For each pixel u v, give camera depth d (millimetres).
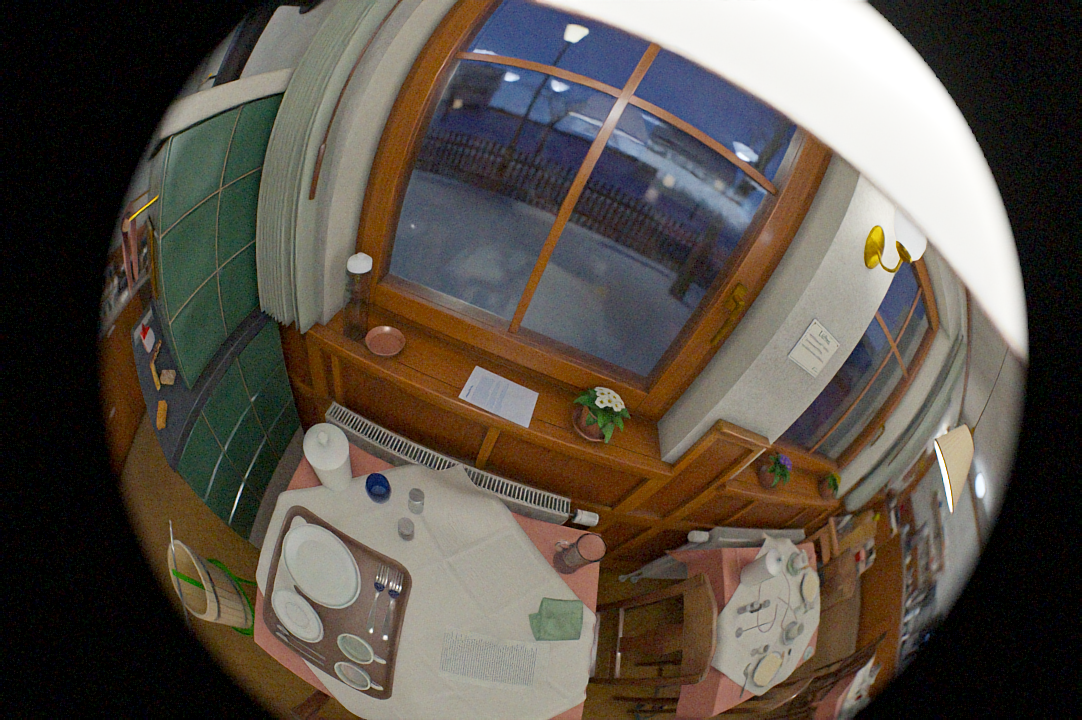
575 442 814
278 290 522
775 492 960
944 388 460
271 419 723
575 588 660
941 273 318
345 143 436
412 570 541
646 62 425
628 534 1190
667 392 887
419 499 617
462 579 578
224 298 391
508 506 908
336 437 557
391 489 638
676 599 1373
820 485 1091
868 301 512
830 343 599
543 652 484
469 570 604
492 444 871
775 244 606
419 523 640
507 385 864
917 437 627
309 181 394
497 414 780
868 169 81
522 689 371
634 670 932
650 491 948
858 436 1049
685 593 637
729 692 346
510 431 829
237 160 215
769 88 102
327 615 316
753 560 876
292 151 329
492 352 863
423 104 490
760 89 108
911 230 247
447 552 617
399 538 587
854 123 66
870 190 347
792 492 1000
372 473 620
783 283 624
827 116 83
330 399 880
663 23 94
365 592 432
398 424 903
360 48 225
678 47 111
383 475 631
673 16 84
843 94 54
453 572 583
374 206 640
